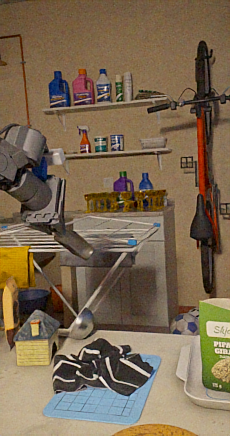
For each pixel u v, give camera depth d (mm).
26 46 3600
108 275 1550
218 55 3218
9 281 1103
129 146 3467
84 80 3371
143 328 3114
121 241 1518
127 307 3053
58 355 954
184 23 3256
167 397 833
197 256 3424
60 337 1158
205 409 790
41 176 850
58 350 1075
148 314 3026
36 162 784
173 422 755
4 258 1607
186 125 3331
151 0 3301
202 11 3216
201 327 838
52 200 843
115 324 3168
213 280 3413
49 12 3517
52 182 856
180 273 3476
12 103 3692
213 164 3311
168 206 3277
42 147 791
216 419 760
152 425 731
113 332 1170
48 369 976
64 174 3643
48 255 3515
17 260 1592
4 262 1610
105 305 3105
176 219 3434
